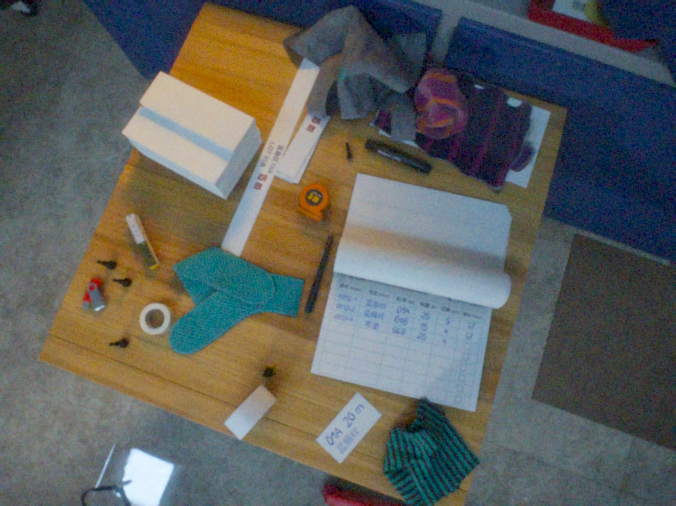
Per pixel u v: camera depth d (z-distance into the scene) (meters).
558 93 0.770
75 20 1.575
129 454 1.266
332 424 0.655
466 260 0.686
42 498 1.243
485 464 1.249
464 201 0.719
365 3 0.734
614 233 1.235
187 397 0.666
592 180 1.007
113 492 1.245
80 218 1.417
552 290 1.349
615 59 0.666
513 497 1.229
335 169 0.739
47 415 1.291
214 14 0.807
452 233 0.709
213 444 1.269
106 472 1.256
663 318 1.322
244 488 1.244
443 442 0.645
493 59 0.750
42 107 1.503
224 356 0.678
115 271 0.708
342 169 0.739
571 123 0.837
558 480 1.236
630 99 0.716
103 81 1.520
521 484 1.236
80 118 1.492
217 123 0.666
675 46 0.608
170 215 0.726
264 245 0.714
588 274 1.353
